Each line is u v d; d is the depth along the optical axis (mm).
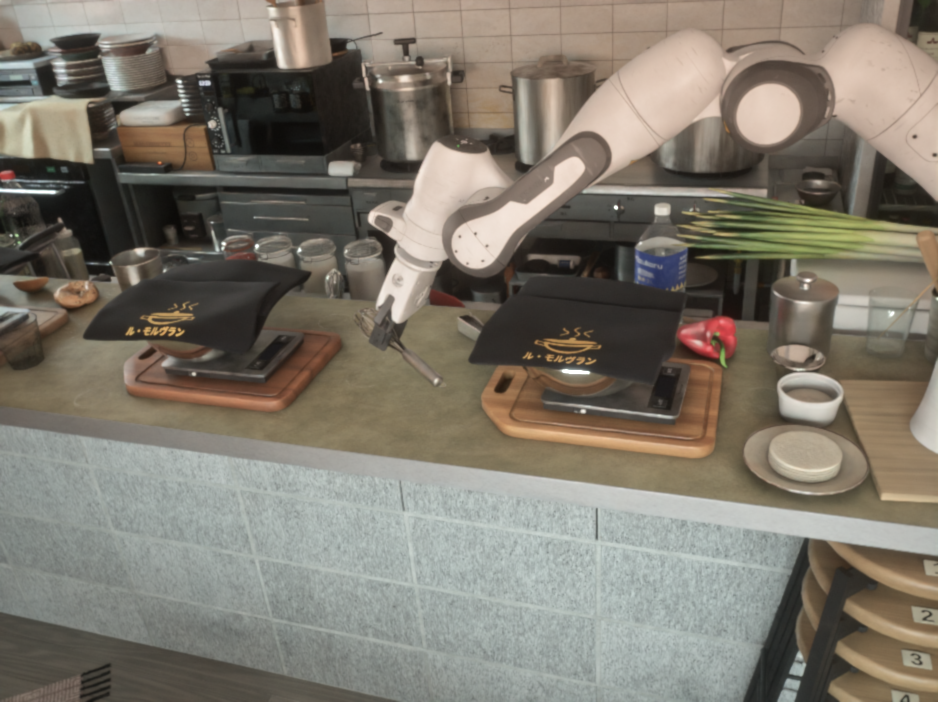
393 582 1864
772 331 1393
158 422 1375
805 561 1369
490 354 1201
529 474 1181
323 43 3089
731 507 1100
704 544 1555
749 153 2798
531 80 2883
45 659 2268
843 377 1340
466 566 1770
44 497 2104
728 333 1407
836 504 1078
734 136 980
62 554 2200
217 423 1359
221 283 1493
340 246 3355
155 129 3405
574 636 1773
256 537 1931
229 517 1927
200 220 3676
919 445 1153
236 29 3671
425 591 1846
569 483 1162
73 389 1493
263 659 2153
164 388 1431
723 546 1544
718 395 1285
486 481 1206
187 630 2194
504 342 1218
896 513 1055
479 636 1863
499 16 3309
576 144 1049
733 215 1543
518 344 1208
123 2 3774
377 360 1503
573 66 2957
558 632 1781
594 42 3248
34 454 2034
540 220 1095
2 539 2252
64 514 2113
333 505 1804
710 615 1632
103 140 3590
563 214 3007
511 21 3304
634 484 1144
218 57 3217
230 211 3434
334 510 1810
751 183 2793
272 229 3414
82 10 3856
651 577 1632
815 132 3163
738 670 1679
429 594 1847
